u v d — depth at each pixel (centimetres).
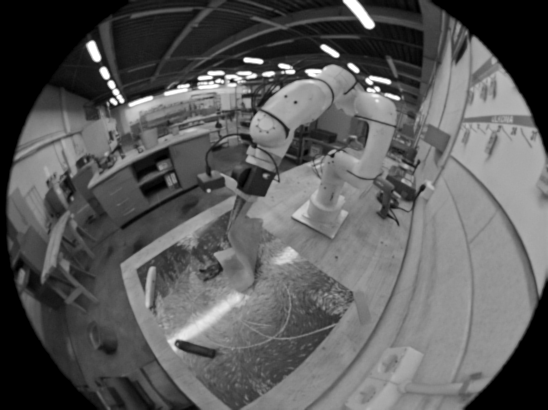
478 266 10.3
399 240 54.5
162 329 26.4
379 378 10.5
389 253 49.7
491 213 10.3
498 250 6.5
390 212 67.8
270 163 30.6
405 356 10.8
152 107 558.2
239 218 36.0
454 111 33.1
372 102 23.0
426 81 118.7
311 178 85.0
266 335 30.5
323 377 21.6
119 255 122.5
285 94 20.6
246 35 335.4
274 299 37.9
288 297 38.5
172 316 30.1
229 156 319.6
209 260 45.1
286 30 325.8
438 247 28.7
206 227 55.0
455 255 19.1
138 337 66.9
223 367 22.6
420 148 139.4
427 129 49.1
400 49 224.8
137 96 1034.9
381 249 51.1
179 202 199.0
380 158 30.6
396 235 56.5
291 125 23.0
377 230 58.3
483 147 12.5
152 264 40.7
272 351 27.3
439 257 25.7
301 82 19.8
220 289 38.7
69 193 199.7
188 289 37.1
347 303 36.9
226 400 15.1
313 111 22.8
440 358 6.1
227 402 14.6
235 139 422.6
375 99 22.3
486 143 10.9
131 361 45.0
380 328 30.1
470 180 20.5
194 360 22.4
